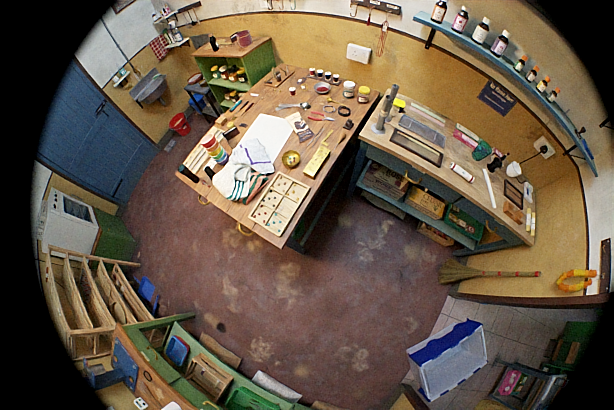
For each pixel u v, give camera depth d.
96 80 0.570
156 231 1.513
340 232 1.542
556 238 0.520
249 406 0.822
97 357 0.316
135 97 1.129
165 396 0.402
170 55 1.210
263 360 1.201
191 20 0.769
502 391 0.722
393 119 0.855
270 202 0.763
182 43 1.103
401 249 1.498
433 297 1.366
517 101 0.510
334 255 1.485
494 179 0.767
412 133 0.830
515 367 0.786
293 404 0.857
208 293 1.360
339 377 1.165
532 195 0.747
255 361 1.193
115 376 0.302
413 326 1.295
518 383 0.733
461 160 0.793
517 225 0.689
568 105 0.285
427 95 0.840
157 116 1.547
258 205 0.753
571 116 0.302
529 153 0.660
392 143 0.807
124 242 1.274
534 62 0.300
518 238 0.721
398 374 1.157
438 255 1.477
